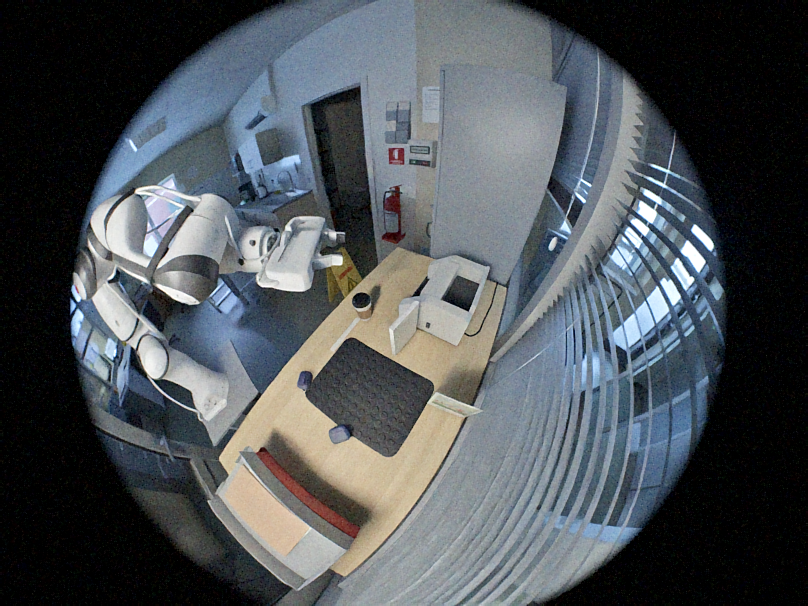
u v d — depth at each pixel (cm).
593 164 16.4
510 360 44.7
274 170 188.8
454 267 63.5
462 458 35.1
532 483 11.5
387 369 56.5
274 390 51.1
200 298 16.0
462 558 7.5
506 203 58.4
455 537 12.9
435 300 53.1
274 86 73.7
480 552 7.2
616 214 13.1
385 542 24.5
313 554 12.4
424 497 34.9
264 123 123.4
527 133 33.8
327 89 78.5
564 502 5.8
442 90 34.8
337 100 191.5
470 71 23.9
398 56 45.1
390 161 123.6
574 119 18.4
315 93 82.9
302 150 146.2
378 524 27.0
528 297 131.9
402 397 51.0
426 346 61.7
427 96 69.1
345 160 304.7
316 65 55.0
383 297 75.3
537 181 44.8
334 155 275.8
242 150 138.2
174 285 11.5
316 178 173.8
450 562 7.8
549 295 32.2
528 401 25.1
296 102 94.1
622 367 116.4
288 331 169.6
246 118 100.4
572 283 26.9
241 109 102.3
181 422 85.6
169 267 10.5
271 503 19.5
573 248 23.2
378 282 80.6
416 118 86.3
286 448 39.6
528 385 26.8
